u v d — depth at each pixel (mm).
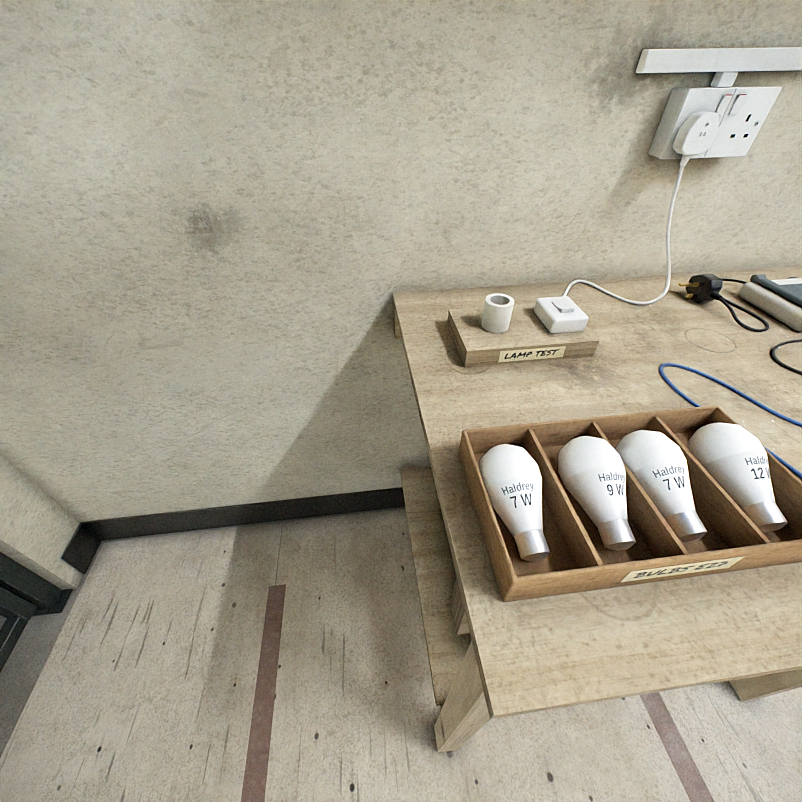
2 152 516
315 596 1051
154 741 831
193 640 975
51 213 572
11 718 864
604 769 791
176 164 549
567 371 544
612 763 798
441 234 664
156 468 990
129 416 859
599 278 762
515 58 514
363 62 498
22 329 690
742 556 308
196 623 1004
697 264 767
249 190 582
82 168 539
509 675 279
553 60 520
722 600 315
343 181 589
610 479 342
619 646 291
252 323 737
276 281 686
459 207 637
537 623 304
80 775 793
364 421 963
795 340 588
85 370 764
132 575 1099
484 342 548
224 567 1113
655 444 360
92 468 961
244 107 515
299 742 828
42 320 683
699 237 727
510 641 295
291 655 948
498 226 666
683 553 305
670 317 651
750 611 309
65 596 1053
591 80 540
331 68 498
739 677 284
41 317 679
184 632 988
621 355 571
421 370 549
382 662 935
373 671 921
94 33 452
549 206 653
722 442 368
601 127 582
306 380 850
